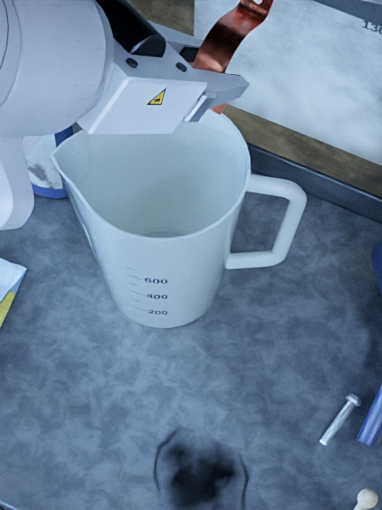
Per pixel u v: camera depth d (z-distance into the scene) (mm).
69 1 447
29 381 774
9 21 414
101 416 763
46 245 828
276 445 756
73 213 842
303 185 851
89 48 451
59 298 807
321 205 851
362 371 784
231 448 754
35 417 761
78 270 819
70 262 822
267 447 755
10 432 755
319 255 830
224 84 574
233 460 749
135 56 498
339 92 737
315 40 703
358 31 676
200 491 738
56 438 754
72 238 832
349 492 740
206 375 780
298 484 742
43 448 750
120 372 780
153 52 508
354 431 762
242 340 794
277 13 697
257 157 848
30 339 790
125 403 768
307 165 829
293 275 821
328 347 793
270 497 737
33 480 739
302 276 821
